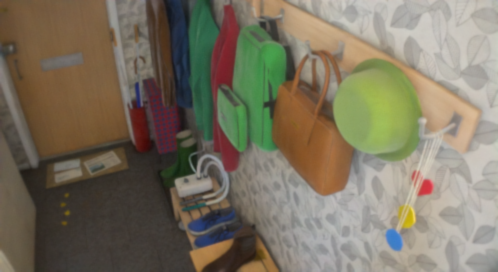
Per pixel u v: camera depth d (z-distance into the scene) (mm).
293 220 1432
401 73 633
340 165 876
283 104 994
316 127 872
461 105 587
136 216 2550
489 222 587
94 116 3084
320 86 1039
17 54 2535
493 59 522
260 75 1083
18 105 2717
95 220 2499
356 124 678
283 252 1617
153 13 2100
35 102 2790
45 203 2610
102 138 3226
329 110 899
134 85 2987
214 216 2052
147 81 2852
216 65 1528
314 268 1341
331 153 851
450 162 654
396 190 822
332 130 832
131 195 2726
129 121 3120
